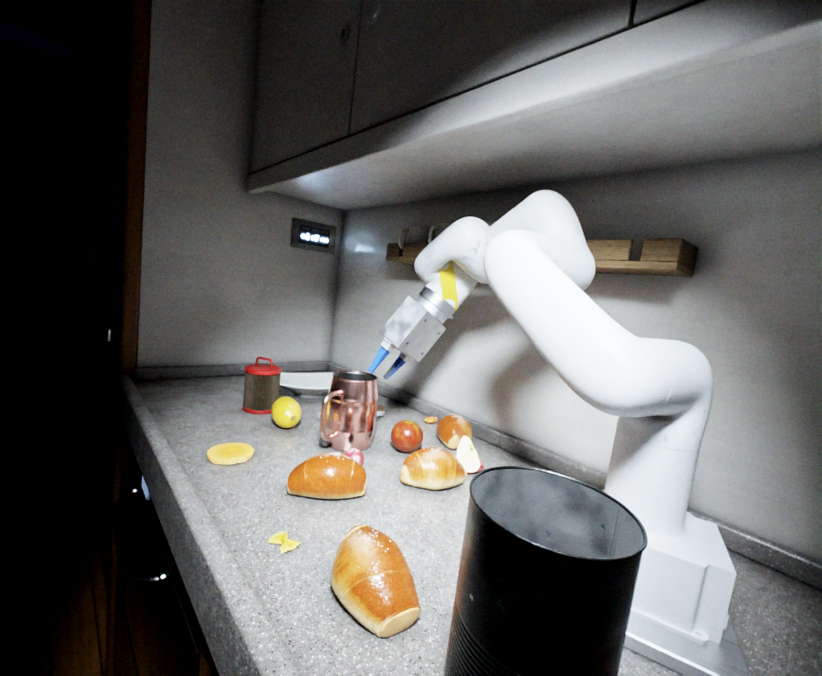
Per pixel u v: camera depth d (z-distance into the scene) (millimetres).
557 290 411
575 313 391
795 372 533
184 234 1069
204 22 1020
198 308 1123
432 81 589
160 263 1044
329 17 815
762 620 440
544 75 449
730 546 569
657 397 355
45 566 1545
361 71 727
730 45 325
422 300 746
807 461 523
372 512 561
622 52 387
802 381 528
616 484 442
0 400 2642
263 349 1269
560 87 434
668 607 391
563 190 780
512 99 480
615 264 620
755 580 509
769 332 553
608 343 364
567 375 395
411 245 976
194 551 444
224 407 916
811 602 480
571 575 194
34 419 2413
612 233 710
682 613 385
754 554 550
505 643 210
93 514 1887
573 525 281
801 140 506
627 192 692
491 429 885
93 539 1722
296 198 1258
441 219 1025
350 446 748
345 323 1358
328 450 750
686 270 592
